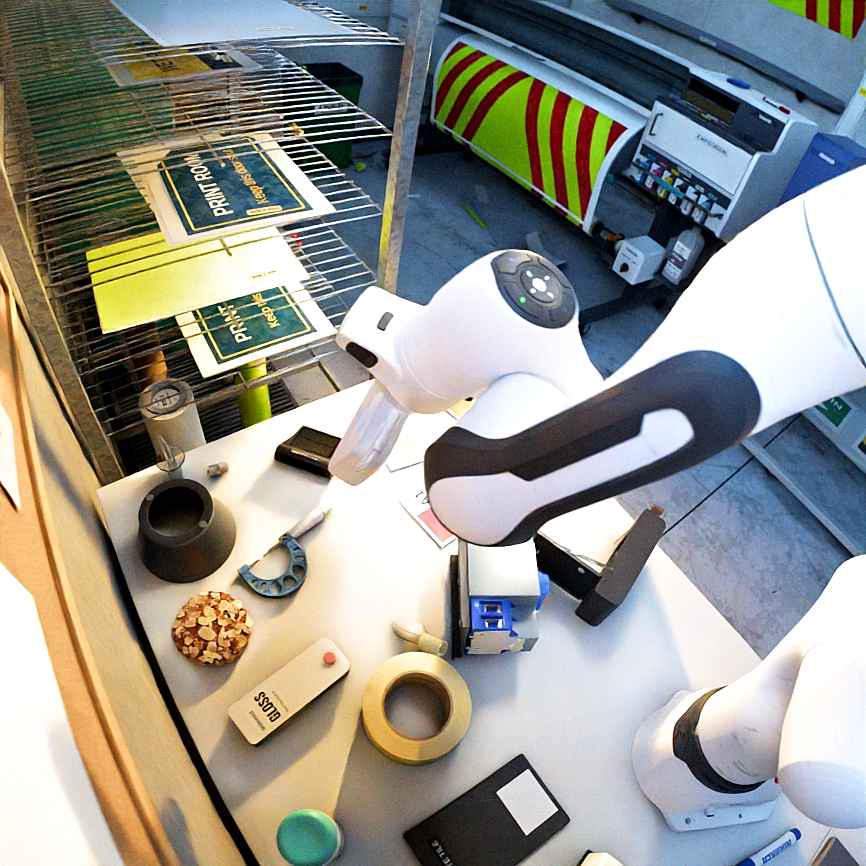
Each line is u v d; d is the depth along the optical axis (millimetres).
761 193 2002
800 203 249
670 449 288
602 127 2220
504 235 3194
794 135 1826
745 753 460
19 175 944
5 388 365
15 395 393
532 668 684
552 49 2627
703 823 578
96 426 778
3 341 404
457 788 566
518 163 2626
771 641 1811
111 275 897
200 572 644
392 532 767
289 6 797
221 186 896
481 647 634
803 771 325
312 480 789
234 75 1321
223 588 651
